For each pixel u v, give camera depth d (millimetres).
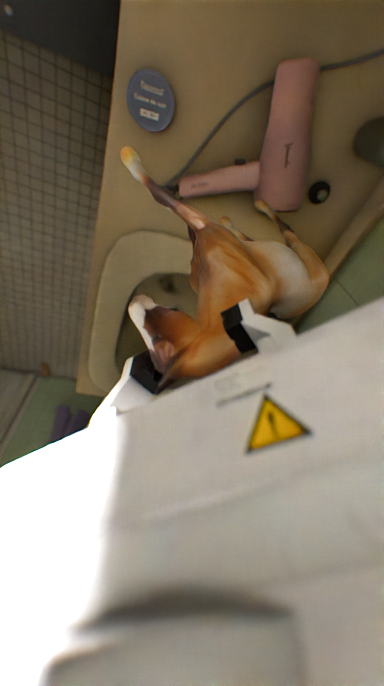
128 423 92
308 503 53
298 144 398
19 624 67
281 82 371
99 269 588
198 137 444
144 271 583
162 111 387
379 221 503
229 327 117
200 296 149
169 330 128
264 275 161
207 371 130
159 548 61
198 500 62
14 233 1334
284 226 255
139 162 170
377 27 380
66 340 1812
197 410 80
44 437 1696
